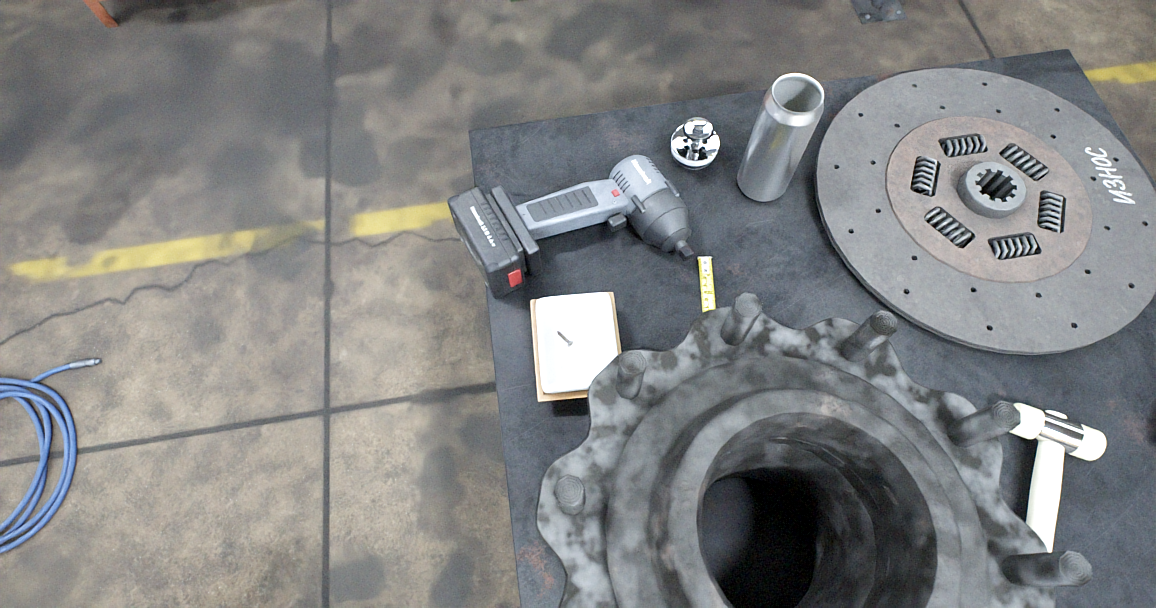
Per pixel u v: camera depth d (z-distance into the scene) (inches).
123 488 59.40
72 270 69.11
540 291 30.28
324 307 66.96
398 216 71.56
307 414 62.16
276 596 55.44
